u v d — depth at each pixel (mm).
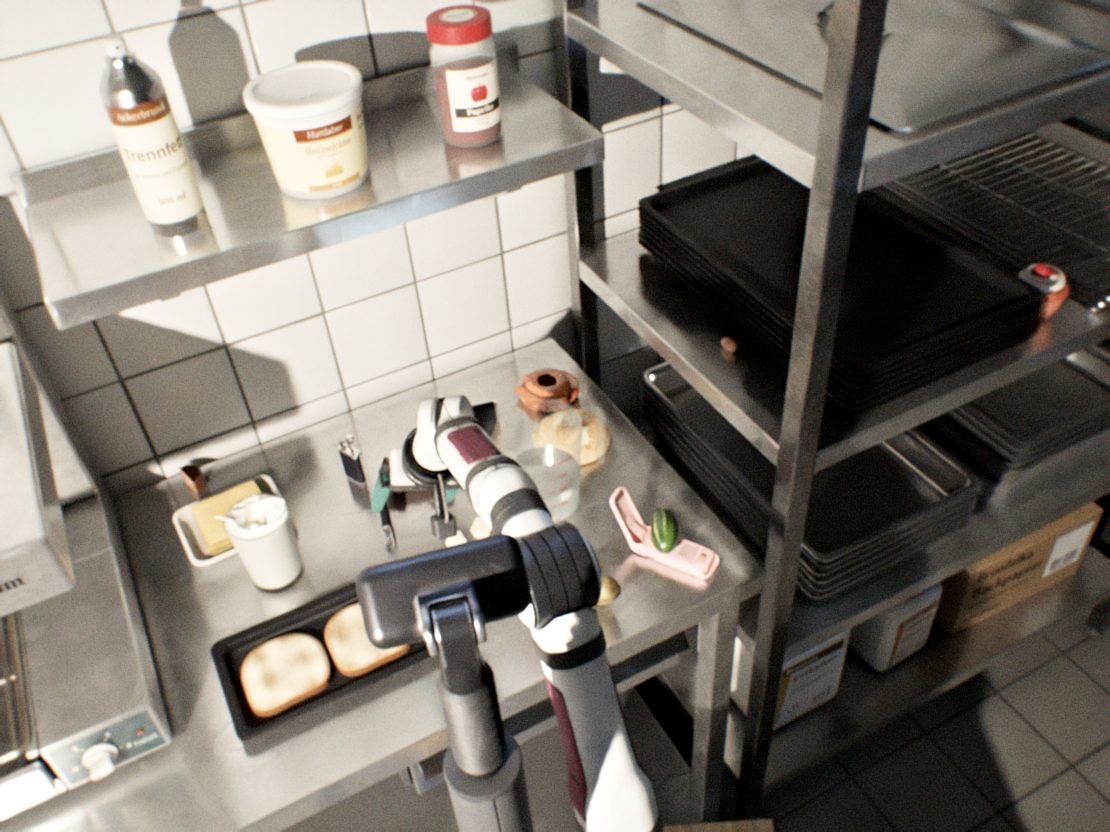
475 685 571
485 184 1195
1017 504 1711
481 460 877
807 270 1060
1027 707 2102
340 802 1832
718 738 1595
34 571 916
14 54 1115
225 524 1279
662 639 1282
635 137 1586
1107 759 2003
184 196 1095
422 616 543
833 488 1646
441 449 946
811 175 1001
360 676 1226
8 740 1133
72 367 1362
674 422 1749
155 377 1431
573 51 1390
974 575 1890
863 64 898
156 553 1409
